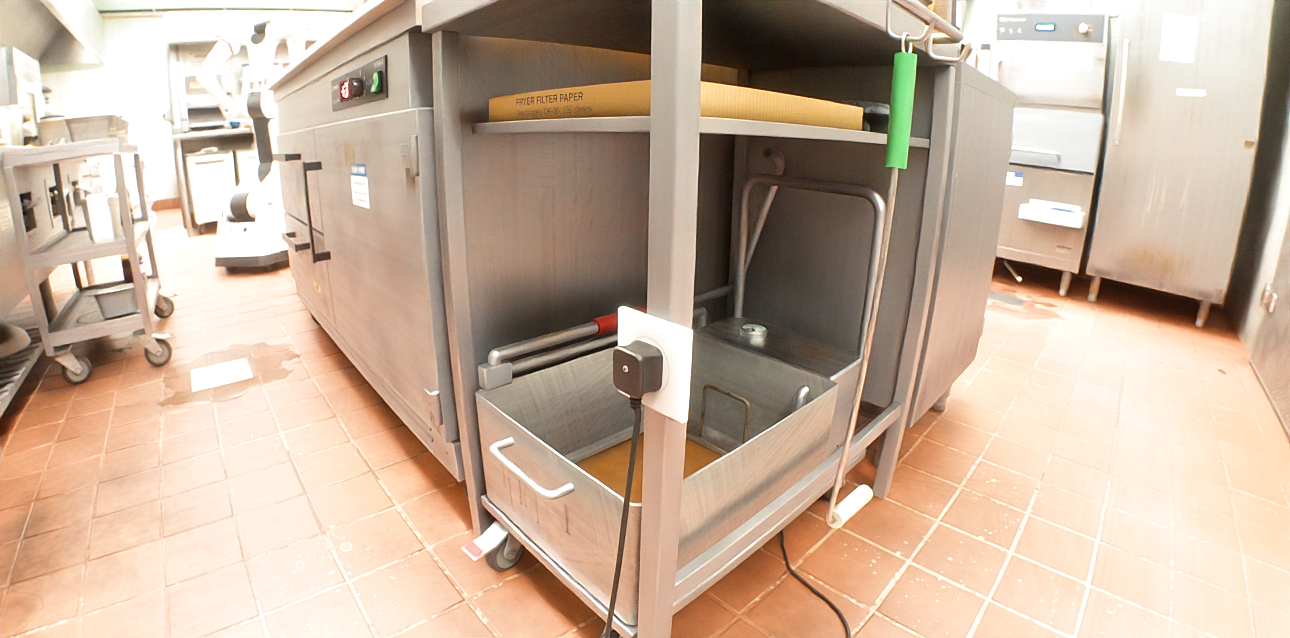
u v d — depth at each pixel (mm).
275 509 999
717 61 1032
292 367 1674
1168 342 1886
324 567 863
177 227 4723
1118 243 2247
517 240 911
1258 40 1570
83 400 1344
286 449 1217
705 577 633
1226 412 1283
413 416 1063
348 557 894
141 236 1676
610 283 1073
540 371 912
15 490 904
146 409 1334
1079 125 2377
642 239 1104
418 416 1026
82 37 4038
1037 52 2506
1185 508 911
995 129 1085
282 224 2934
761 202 1190
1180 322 2140
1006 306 2385
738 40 782
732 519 724
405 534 969
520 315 949
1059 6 2724
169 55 4116
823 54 856
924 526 979
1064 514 961
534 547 778
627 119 518
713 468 656
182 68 4231
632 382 459
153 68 5781
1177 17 1808
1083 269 2969
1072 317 2225
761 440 721
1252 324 1758
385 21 794
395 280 944
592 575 673
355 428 1334
